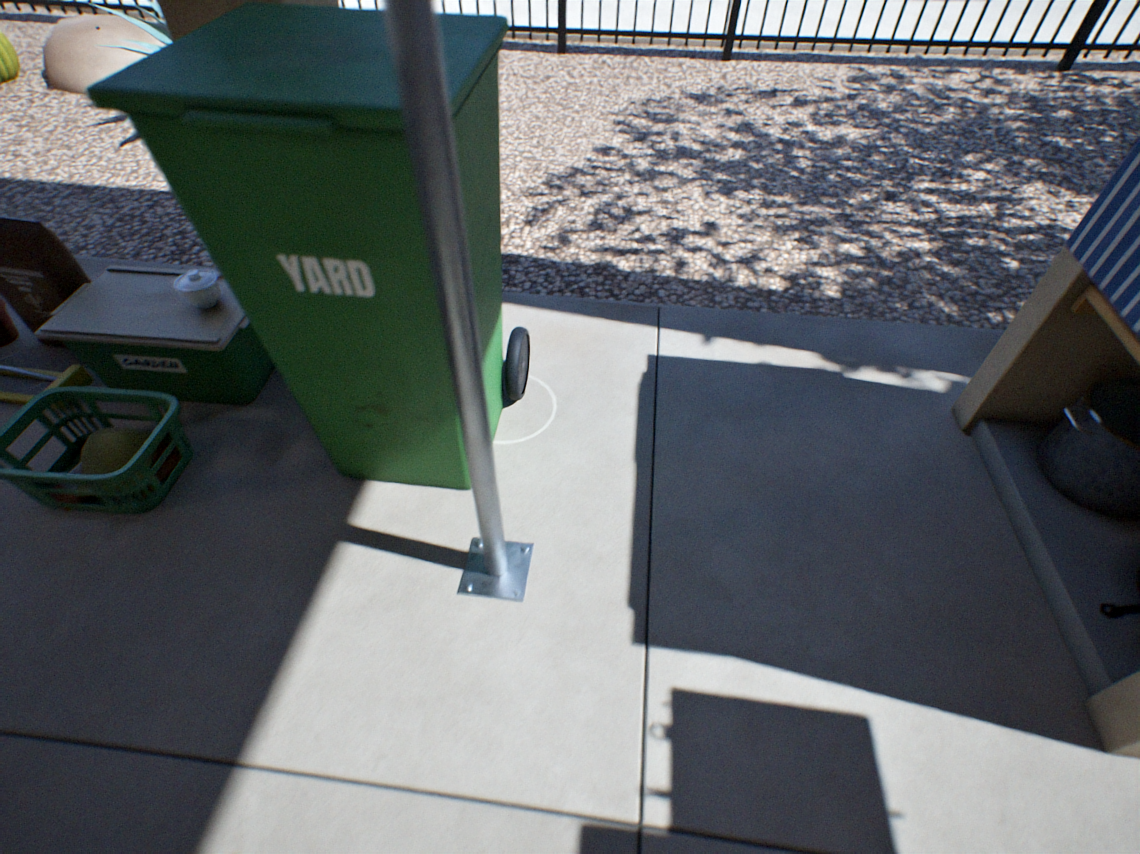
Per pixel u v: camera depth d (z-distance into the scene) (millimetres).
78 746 1078
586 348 1820
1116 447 1252
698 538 1367
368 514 1408
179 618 1236
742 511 1417
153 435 1356
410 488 1460
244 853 971
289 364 1180
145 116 817
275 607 1251
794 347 1826
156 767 1053
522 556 1328
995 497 1449
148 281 1626
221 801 1019
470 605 1255
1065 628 1210
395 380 1175
